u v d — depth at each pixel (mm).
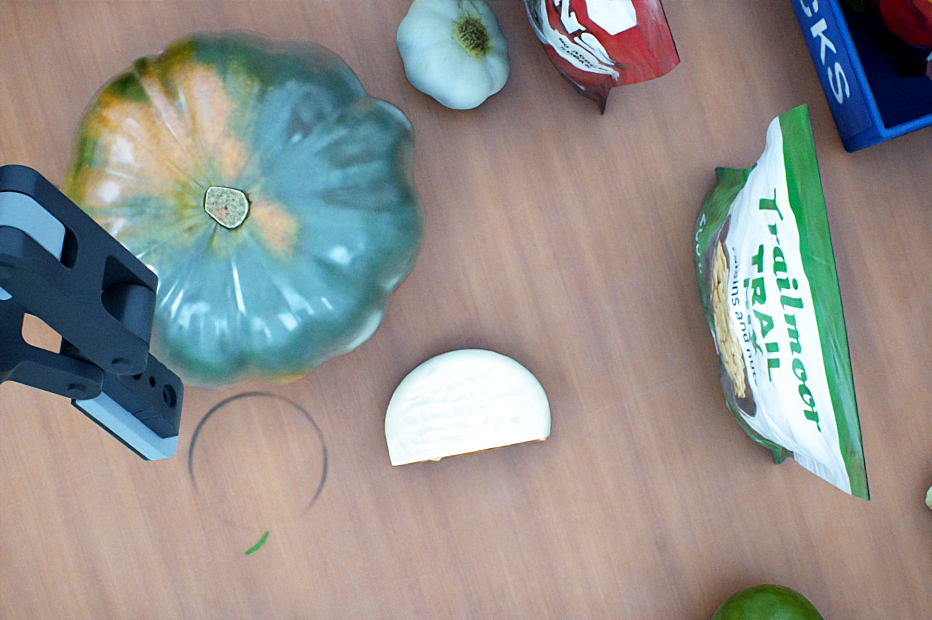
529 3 915
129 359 558
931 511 970
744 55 971
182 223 837
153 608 959
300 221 839
